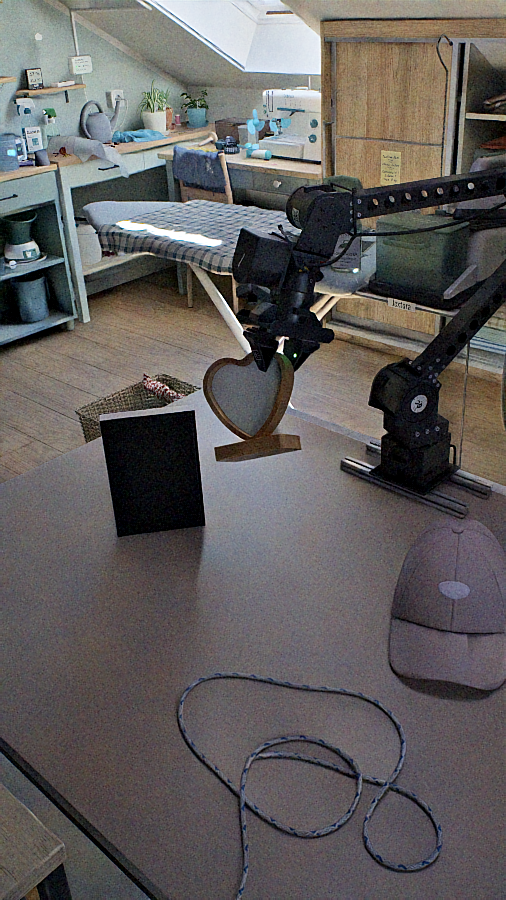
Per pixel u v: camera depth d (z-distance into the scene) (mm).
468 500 1374
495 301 1329
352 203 1112
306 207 1094
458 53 3002
